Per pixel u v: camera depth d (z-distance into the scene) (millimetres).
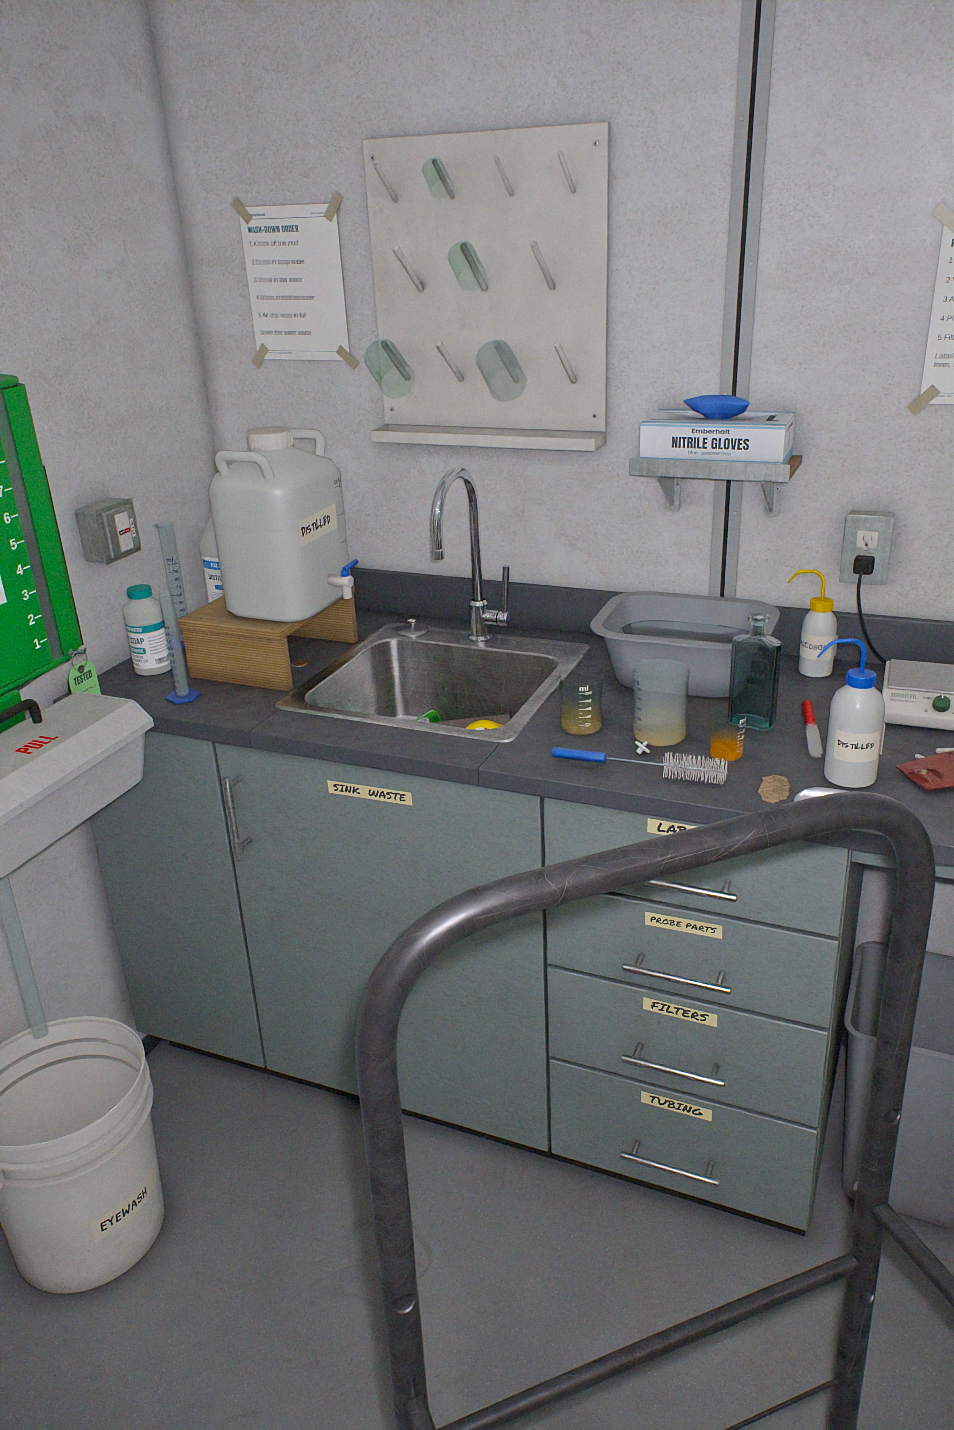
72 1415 1745
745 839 819
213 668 2059
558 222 1914
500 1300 1882
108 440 2101
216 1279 1944
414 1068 2079
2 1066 1982
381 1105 785
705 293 1880
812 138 1729
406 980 749
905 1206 1988
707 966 1715
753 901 1634
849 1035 1886
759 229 1807
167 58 2087
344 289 2134
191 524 2361
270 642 1980
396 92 1947
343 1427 1705
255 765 1920
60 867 2132
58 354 1961
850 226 1757
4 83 1793
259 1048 2237
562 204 1899
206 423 2364
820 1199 2039
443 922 748
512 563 2233
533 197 1914
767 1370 1757
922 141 1676
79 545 2066
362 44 1937
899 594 1958
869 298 1787
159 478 2248
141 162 2093
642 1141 1923
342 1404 1737
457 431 2154
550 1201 2057
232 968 2168
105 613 2153
